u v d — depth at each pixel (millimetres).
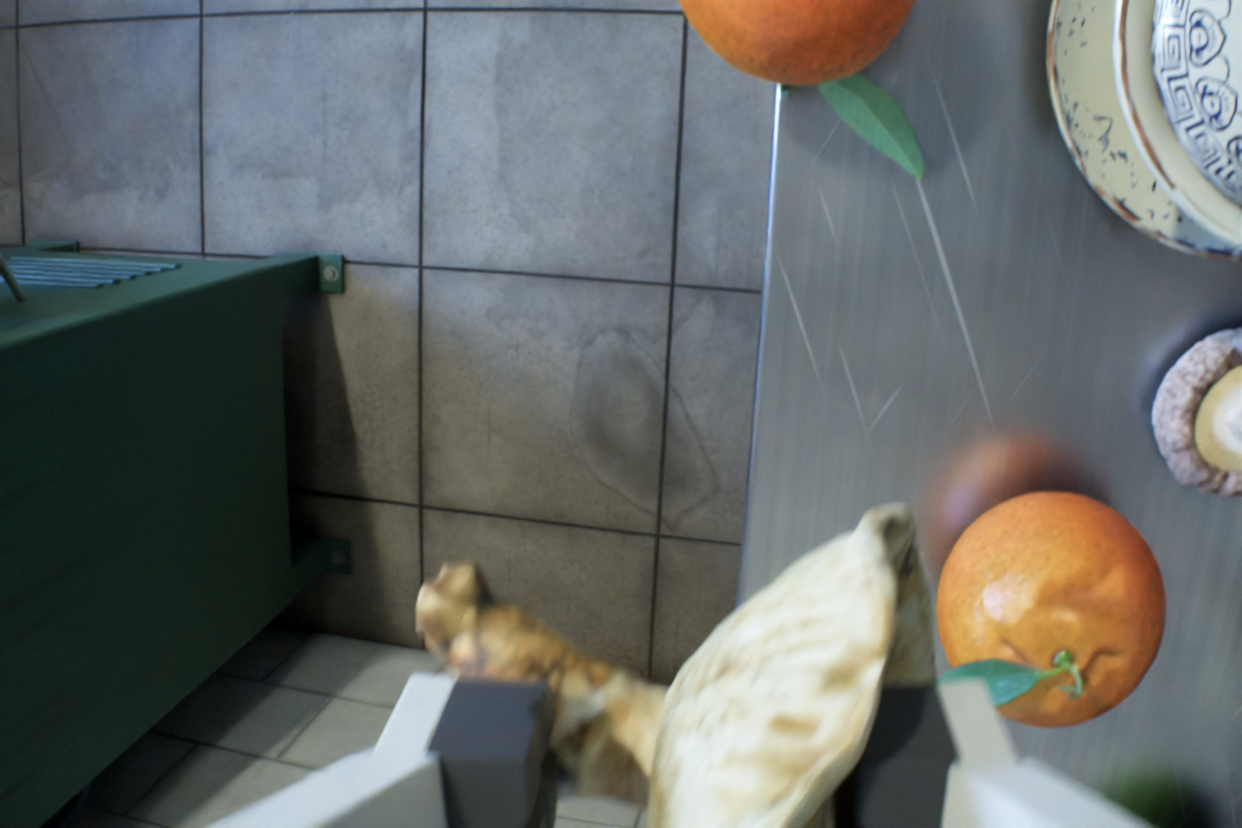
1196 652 328
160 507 1017
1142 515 322
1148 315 307
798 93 313
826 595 102
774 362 335
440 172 1252
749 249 1201
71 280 1056
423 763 96
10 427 797
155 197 1339
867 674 96
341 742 1191
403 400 1334
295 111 1270
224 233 1330
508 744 99
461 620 120
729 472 1270
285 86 1265
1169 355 308
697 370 1248
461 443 1332
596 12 1173
